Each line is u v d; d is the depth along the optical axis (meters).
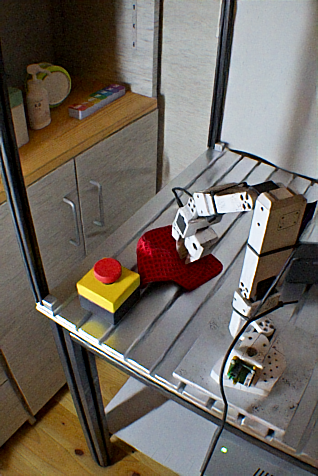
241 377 0.500
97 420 0.972
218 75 0.885
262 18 0.783
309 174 0.933
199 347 0.586
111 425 1.058
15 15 1.009
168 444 1.025
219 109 0.935
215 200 0.511
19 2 0.997
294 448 0.485
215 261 0.723
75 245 1.011
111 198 1.100
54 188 0.891
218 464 0.873
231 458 0.815
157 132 1.154
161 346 0.597
